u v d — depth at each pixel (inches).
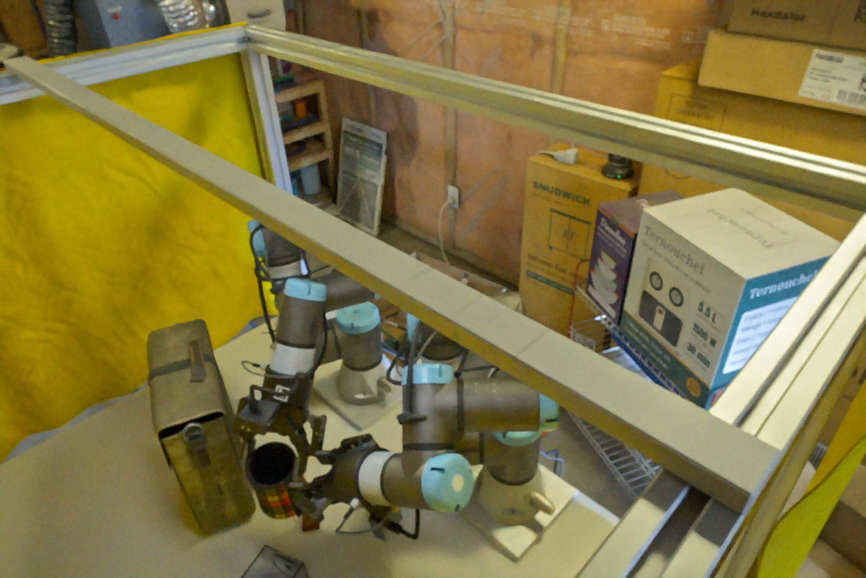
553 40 91.23
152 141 24.85
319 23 131.08
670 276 58.90
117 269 49.05
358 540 40.92
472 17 100.45
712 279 53.53
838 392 24.95
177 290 53.31
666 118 69.78
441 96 34.07
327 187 158.52
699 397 59.03
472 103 32.66
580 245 89.02
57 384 49.02
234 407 51.62
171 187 48.91
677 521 10.82
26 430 49.28
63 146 42.67
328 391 51.95
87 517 43.08
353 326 46.64
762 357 13.81
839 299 16.10
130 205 47.61
